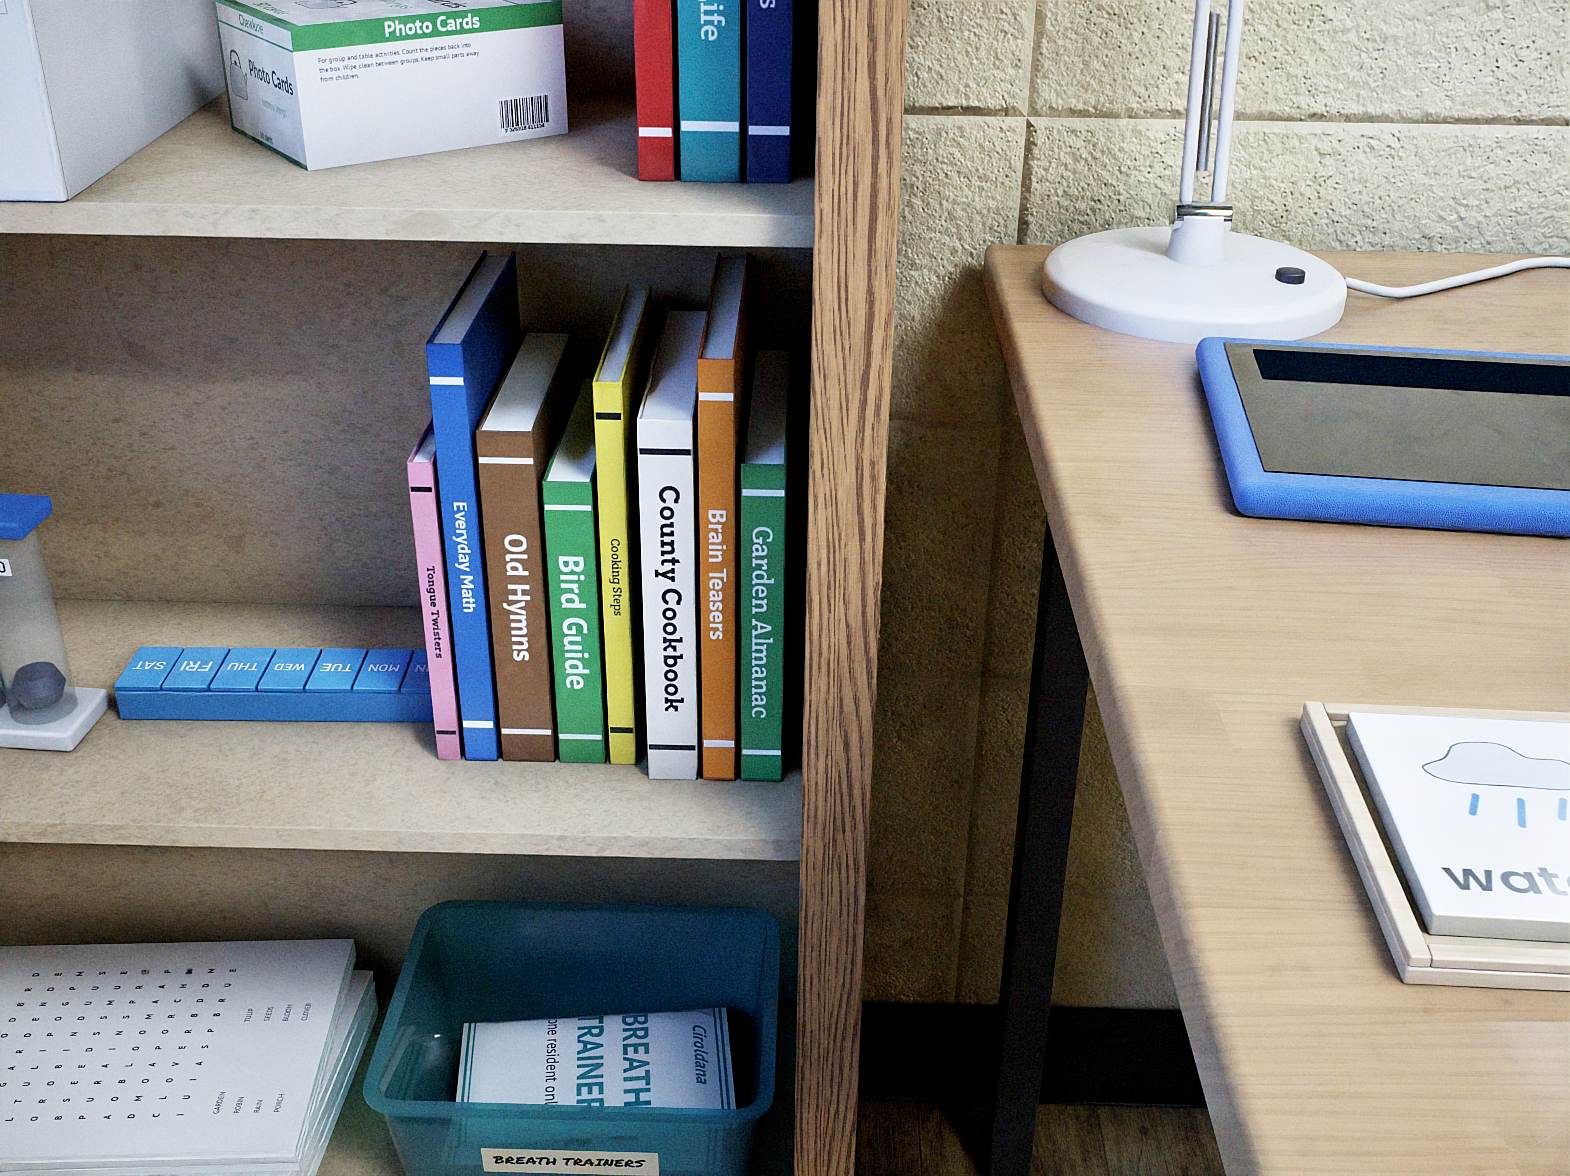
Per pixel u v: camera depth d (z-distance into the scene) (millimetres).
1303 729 537
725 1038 1228
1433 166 1014
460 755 1000
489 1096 1159
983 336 1074
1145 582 630
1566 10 969
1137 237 972
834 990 948
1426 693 562
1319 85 993
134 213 771
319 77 808
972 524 1139
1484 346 870
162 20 885
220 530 1146
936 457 1116
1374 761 500
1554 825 472
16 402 1103
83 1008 1228
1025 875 1162
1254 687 564
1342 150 1011
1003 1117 1275
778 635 936
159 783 976
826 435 783
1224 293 882
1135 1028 1352
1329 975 436
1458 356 807
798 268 1047
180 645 1118
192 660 1050
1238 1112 397
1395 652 586
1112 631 597
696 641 946
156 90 878
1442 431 723
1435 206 1026
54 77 753
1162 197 1028
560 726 987
